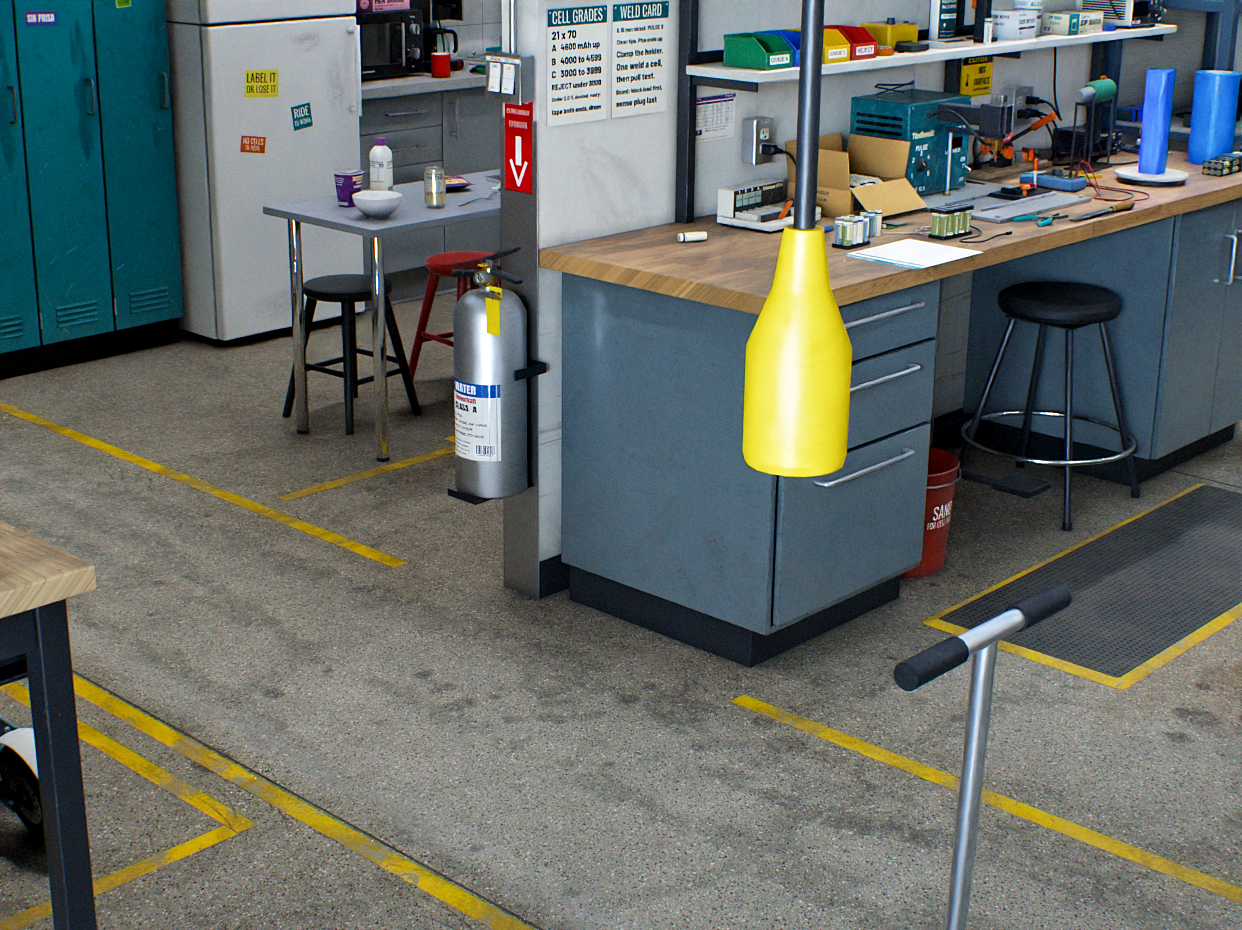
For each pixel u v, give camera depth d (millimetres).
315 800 3687
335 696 4141
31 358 6620
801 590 4272
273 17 6760
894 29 4949
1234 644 4466
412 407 6191
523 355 4427
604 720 4044
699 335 4173
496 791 3733
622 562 4512
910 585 4808
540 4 4241
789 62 4550
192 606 4619
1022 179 5333
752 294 3988
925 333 4414
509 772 3811
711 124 4773
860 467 4338
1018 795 3739
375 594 4709
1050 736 3991
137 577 4797
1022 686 4230
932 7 5202
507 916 3293
